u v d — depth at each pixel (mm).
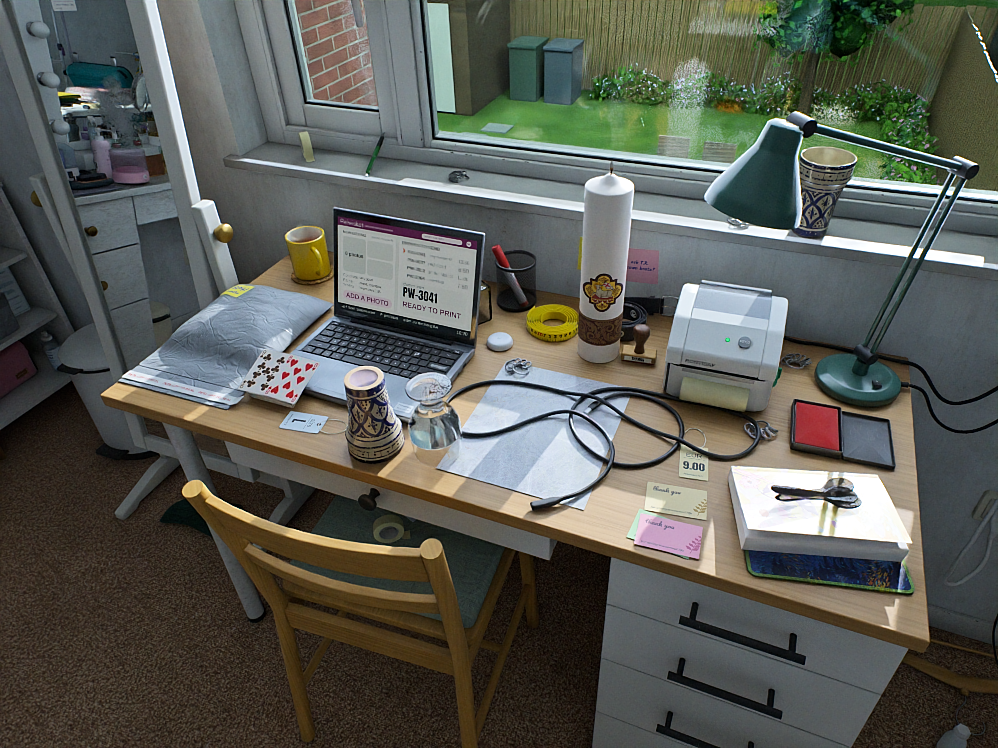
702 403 1143
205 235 1440
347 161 1576
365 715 1514
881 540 881
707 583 910
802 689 995
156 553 1872
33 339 2367
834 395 1159
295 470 1168
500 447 1093
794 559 911
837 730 1018
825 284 1274
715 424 1123
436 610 1023
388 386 1198
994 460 1353
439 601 978
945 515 1466
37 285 2166
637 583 998
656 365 1250
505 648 1433
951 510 1454
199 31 1468
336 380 1214
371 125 1577
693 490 1012
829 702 988
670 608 1002
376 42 1456
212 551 1871
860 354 1154
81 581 1810
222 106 1559
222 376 1252
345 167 1549
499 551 1264
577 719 1494
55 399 2400
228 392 1218
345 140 1608
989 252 1169
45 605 1757
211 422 1161
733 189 862
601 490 1018
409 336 1315
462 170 1518
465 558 1248
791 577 890
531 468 1055
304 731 1438
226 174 1673
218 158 1653
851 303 1277
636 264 1394
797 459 1057
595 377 1227
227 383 1238
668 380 1161
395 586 1206
